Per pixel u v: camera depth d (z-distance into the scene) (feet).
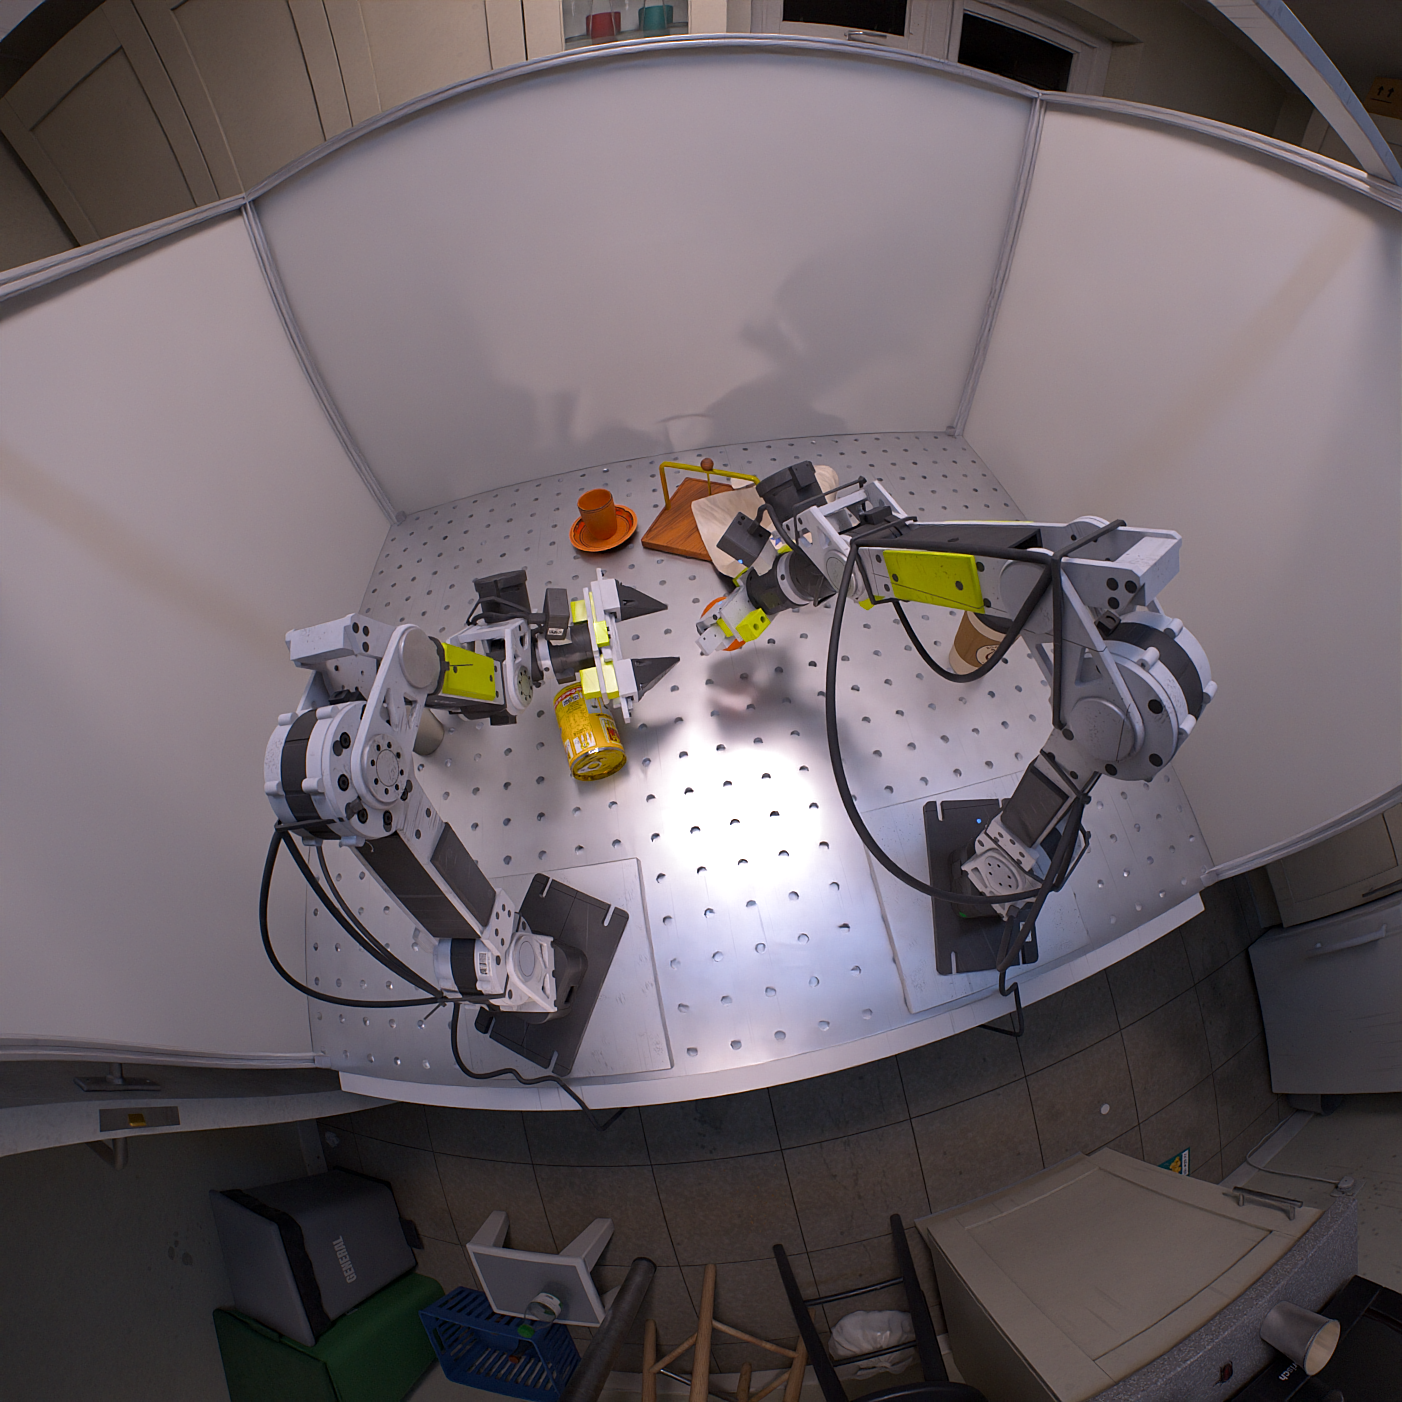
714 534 2.677
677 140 1.467
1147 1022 3.424
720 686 2.286
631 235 1.890
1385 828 2.194
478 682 1.234
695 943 1.729
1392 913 1.822
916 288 2.447
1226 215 0.847
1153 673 0.700
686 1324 1.986
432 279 1.701
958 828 1.887
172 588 1.002
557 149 1.336
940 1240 2.071
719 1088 1.467
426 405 2.334
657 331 2.434
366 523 2.579
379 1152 2.469
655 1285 2.227
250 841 1.358
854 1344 1.704
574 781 2.030
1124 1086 3.129
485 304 1.960
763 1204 2.758
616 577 2.612
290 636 0.715
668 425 3.022
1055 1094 3.176
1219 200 0.825
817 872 1.881
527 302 2.043
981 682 2.340
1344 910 2.594
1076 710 0.828
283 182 0.695
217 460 1.179
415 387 2.204
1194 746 1.966
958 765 2.120
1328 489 1.021
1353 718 1.087
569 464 3.069
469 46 0.826
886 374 2.991
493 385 2.404
